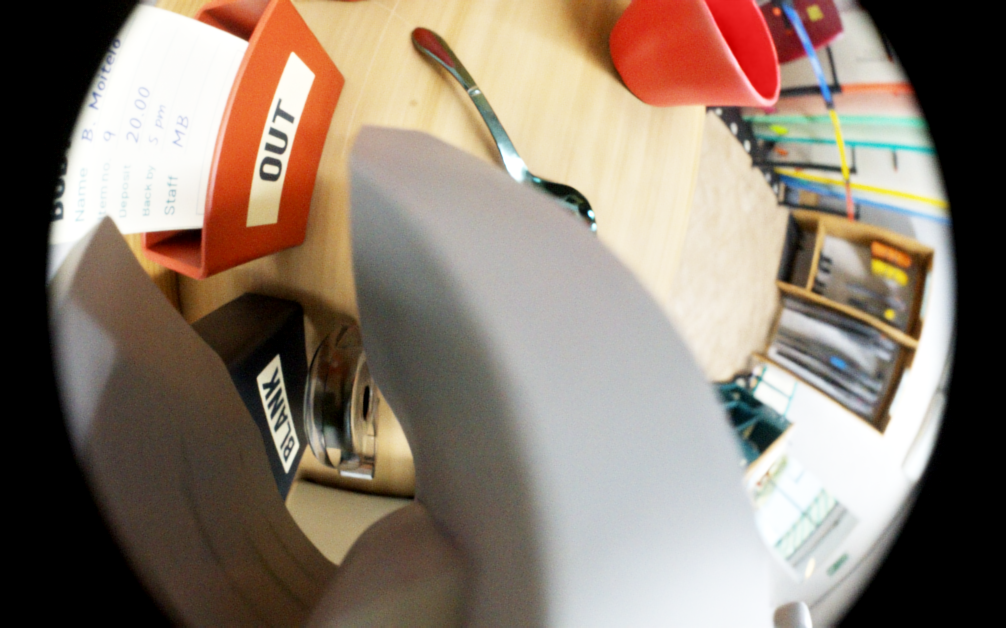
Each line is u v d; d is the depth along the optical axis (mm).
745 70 90
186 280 104
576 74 138
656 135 163
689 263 1385
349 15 91
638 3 85
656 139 164
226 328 83
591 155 157
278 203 89
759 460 811
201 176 55
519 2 113
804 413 1494
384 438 182
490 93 131
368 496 186
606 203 170
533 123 143
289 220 104
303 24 50
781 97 590
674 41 81
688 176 181
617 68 137
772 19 386
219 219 53
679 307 1464
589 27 127
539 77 134
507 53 125
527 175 141
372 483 194
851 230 979
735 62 62
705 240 1376
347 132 118
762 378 1821
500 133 124
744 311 1774
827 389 1272
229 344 75
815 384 1430
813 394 1441
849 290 1143
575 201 150
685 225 194
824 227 1361
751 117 1061
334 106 108
